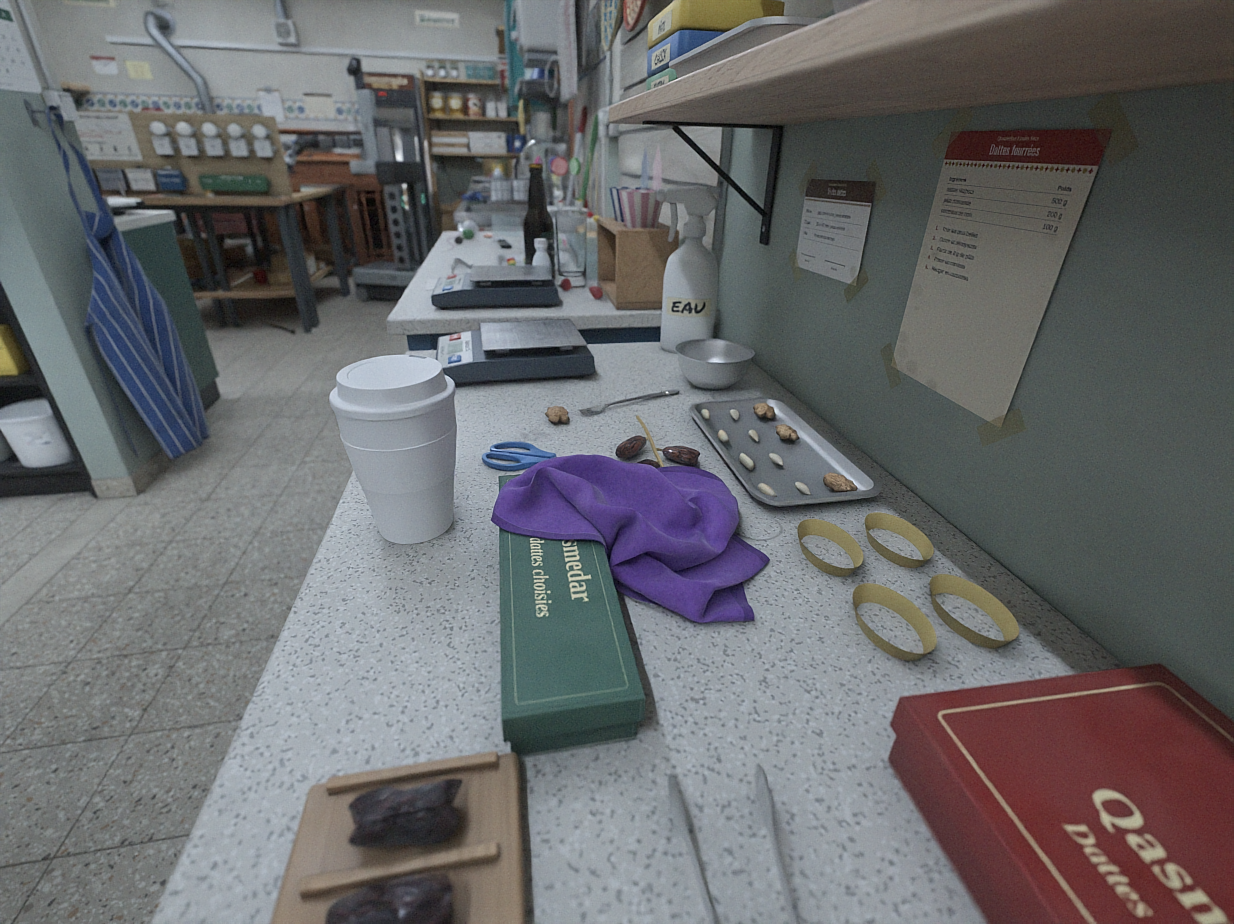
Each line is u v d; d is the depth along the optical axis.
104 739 1.244
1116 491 0.378
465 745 0.312
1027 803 0.242
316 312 4.175
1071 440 0.406
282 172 3.707
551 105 3.154
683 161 1.141
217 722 1.288
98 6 5.682
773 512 0.525
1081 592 0.407
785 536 0.492
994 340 0.461
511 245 1.659
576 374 0.820
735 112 0.577
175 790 1.149
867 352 0.631
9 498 2.074
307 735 0.316
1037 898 0.213
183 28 5.880
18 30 1.719
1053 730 0.274
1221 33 0.194
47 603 1.606
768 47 0.342
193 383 2.254
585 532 0.421
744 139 0.902
